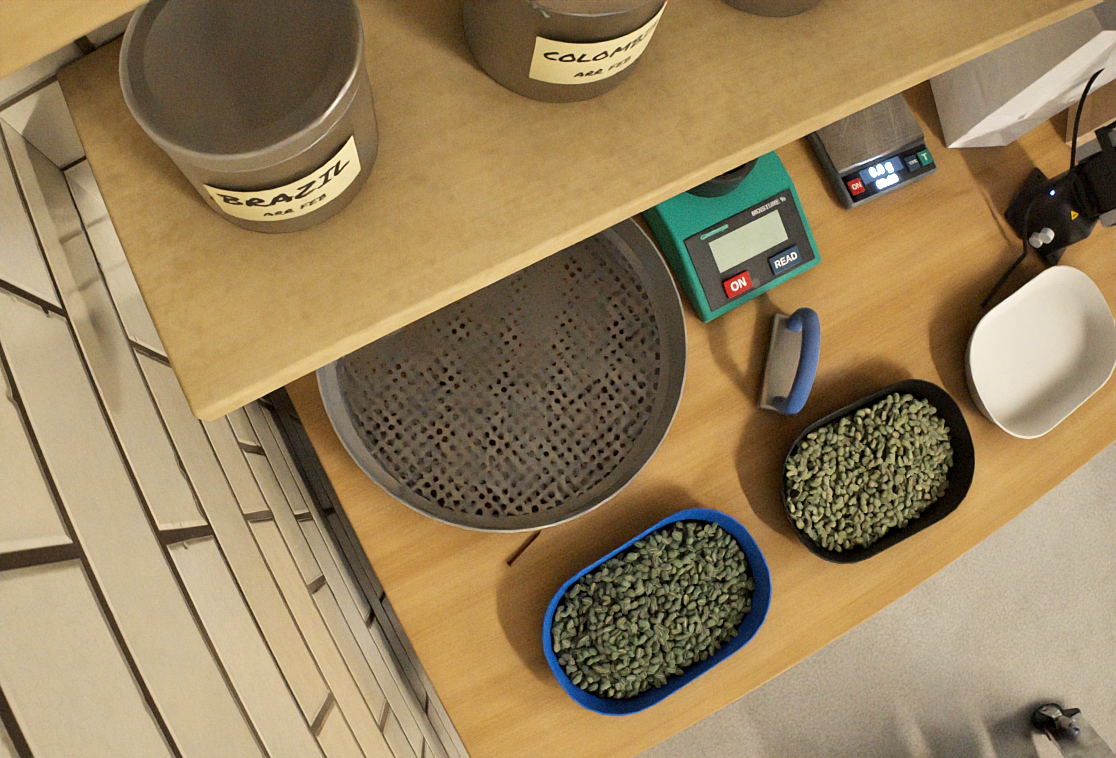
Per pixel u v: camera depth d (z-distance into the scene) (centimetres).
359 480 80.7
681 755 160.5
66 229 43.9
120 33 39.1
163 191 37.7
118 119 38.2
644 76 38.4
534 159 37.8
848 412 80.2
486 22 34.2
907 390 79.9
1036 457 80.7
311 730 43.9
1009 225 84.1
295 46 28.7
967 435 77.7
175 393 51.8
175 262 37.3
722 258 79.4
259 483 63.9
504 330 71.0
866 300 82.9
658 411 70.0
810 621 78.7
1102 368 79.6
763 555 76.1
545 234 37.4
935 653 162.6
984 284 83.2
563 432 69.9
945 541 79.6
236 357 36.7
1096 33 58.4
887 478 78.4
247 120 28.3
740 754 160.4
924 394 79.8
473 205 37.6
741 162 39.6
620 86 38.3
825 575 79.3
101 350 41.0
